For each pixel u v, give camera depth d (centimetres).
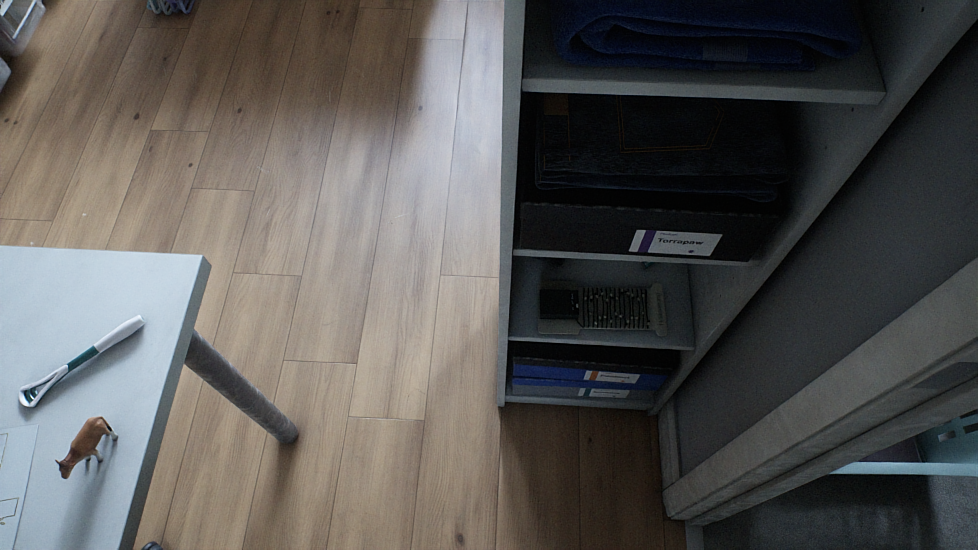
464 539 145.1
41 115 202.8
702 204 80.9
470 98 204.9
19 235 182.4
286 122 200.7
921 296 61.0
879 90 61.6
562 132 78.6
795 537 144.9
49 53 215.3
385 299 172.5
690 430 134.7
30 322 89.7
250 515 147.6
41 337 88.7
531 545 144.5
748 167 76.0
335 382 162.0
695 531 145.5
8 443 81.8
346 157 194.4
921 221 61.6
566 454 153.5
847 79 62.3
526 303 124.3
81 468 80.5
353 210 185.7
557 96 81.0
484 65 211.3
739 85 62.0
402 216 184.7
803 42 60.5
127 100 205.3
